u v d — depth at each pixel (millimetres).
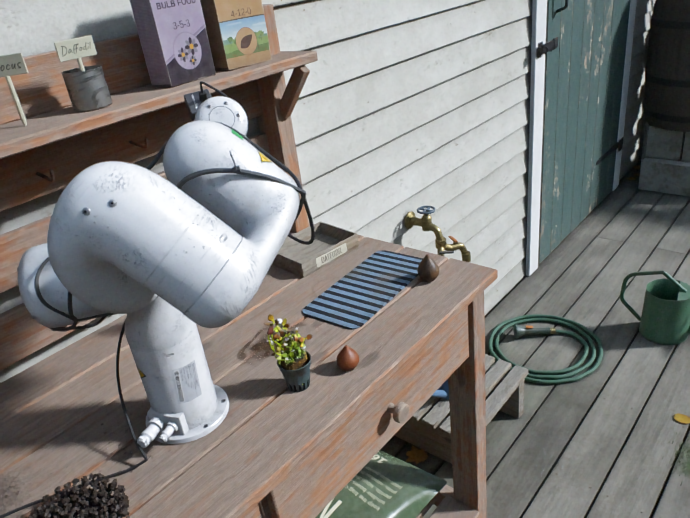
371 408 948
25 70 875
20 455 866
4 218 1008
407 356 976
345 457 920
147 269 472
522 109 2456
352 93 1621
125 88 1085
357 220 1755
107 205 455
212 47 1139
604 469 1804
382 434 993
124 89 1083
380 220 1856
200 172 540
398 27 1715
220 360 1017
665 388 2077
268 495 810
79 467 830
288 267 1268
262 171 567
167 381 813
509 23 2217
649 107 3414
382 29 1662
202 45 1084
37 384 1019
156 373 806
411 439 1976
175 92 1008
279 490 810
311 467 856
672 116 3277
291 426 852
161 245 465
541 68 2441
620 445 1878
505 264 2667
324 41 1485
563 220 3042
